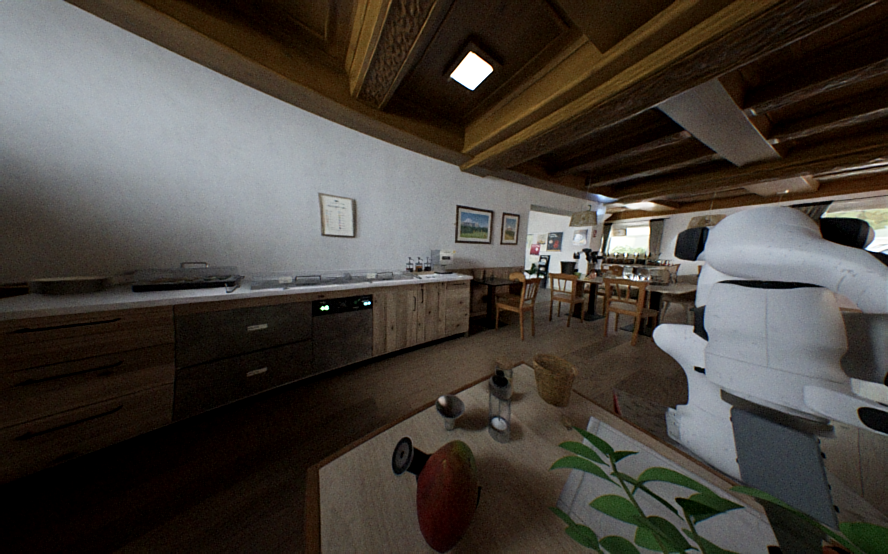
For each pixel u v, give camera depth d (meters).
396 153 2.862
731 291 0.414
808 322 0.374
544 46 1.982
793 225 0.557
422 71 2.186
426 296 2.552
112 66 1.836
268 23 1.942
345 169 2.552
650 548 0.322
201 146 2.011
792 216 0.576
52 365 1.399
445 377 2.116
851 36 2.372
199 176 2.013
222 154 2.066
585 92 2.029
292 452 1.446
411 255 3.130
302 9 1.828
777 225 0.562
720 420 0.765
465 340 2.939
